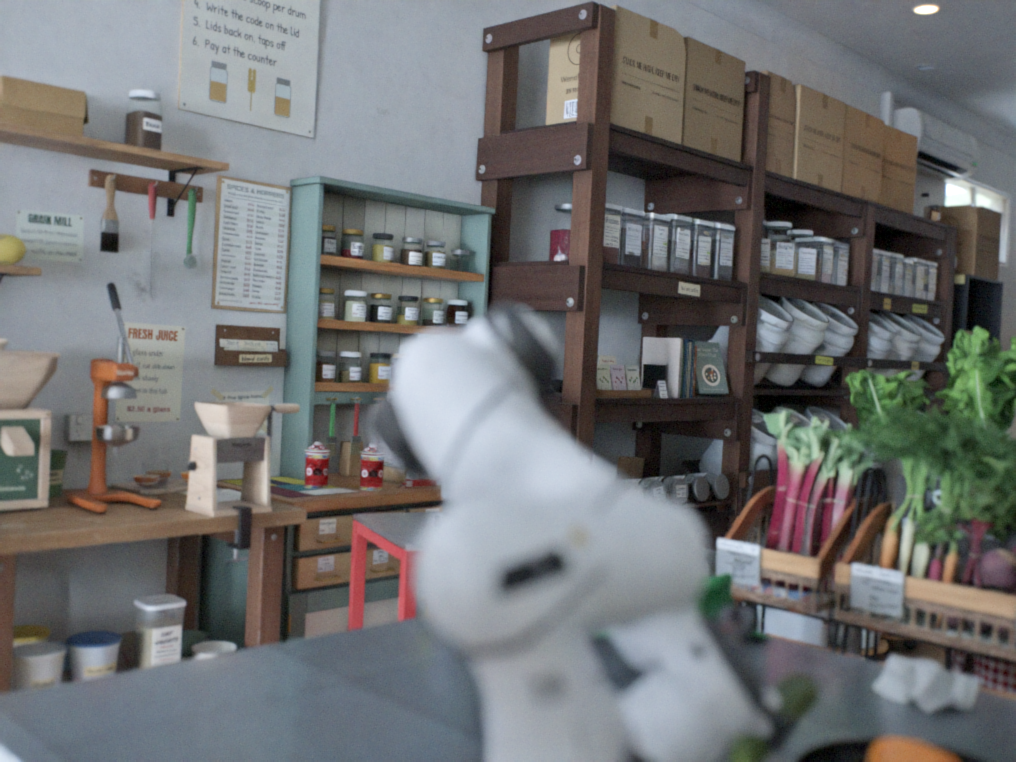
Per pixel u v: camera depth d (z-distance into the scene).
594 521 0.811
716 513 4.463
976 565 2.170
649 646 1.021
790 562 2.349
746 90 4.527
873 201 5.415
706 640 1.018
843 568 2.261
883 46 6.021
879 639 4.785
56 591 3.035
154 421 3.223
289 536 3.035
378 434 1.093
